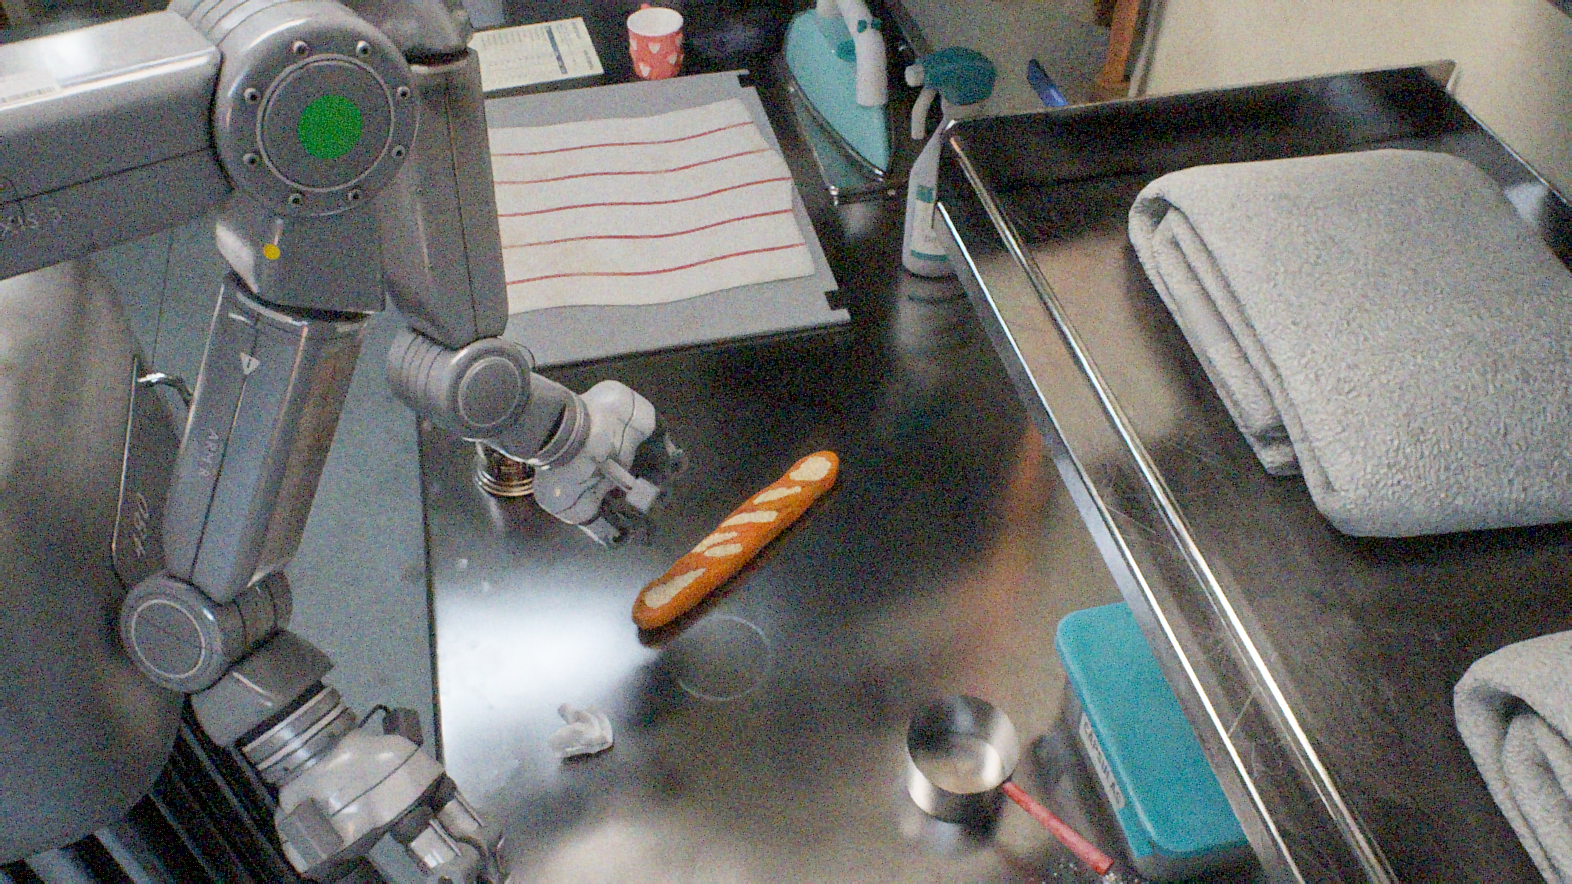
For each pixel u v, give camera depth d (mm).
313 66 556
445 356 796
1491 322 549
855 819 941
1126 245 664
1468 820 443
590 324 1303
